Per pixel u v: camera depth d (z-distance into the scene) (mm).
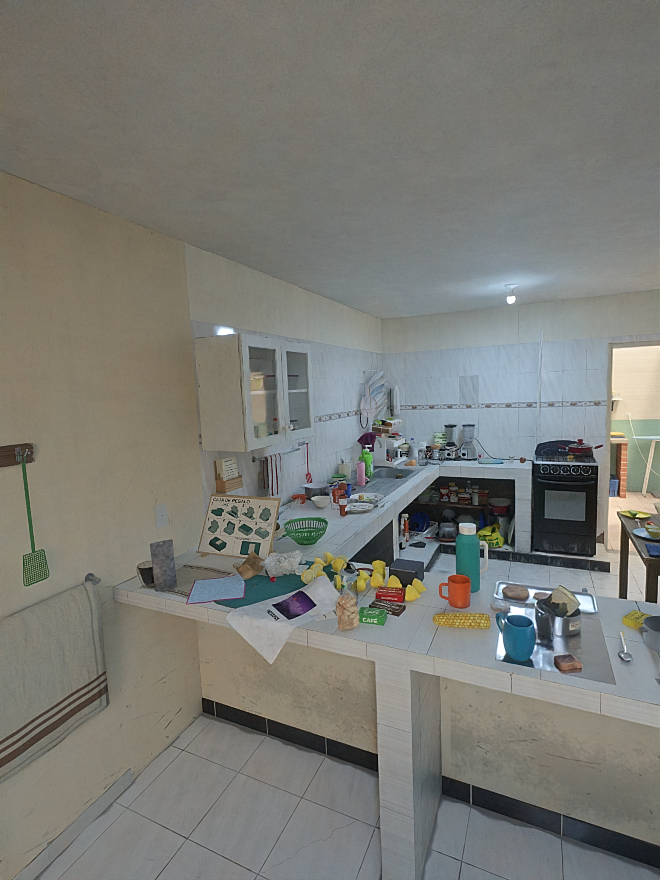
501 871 1584
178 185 1670
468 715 1809
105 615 1888
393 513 3128
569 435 4468
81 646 1669
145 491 2074
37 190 1617
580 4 939
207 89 1153
